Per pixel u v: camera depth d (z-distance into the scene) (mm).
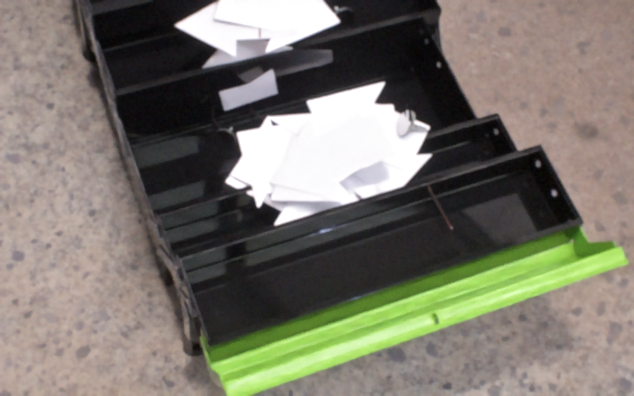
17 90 1290
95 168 1247
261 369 898
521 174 1121
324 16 1129
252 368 973
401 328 931
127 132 1237
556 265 1054
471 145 1194
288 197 1058
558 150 1326
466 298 1012
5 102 1280
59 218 1210
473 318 1200
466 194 1102
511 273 1064
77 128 1272
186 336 1050
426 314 938
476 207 1096
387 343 924
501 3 1437
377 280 1043
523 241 1024
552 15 1435
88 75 1312
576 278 974
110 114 1287
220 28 1117
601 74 1393
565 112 1356
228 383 889
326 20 1125
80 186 1233
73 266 1183
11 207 1211
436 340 1182
